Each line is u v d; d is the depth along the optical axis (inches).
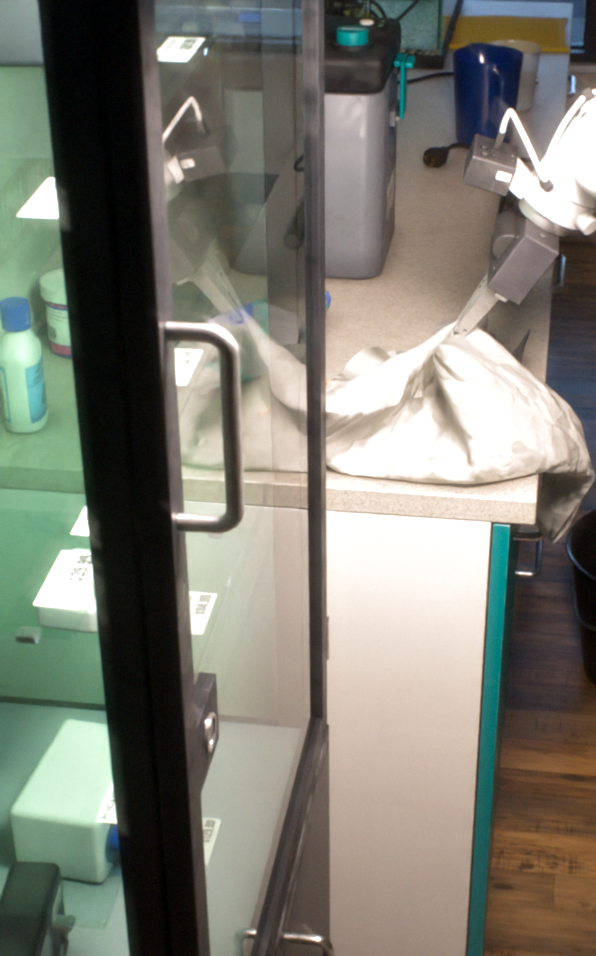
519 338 80.43
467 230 92.85
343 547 69.66
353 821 77.85
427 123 109.59
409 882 79.40
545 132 107.72
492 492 67.63
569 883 96.52
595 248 181.28
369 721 74.47
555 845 99.31
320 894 73.28
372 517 68.64
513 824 100.96
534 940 92.66
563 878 96.88
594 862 98.02
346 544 69.55
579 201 64.60
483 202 96.67
